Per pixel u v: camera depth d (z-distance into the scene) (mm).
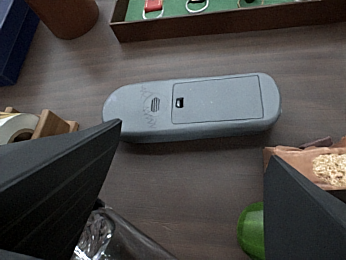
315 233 68
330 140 170
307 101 213
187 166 214
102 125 94
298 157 143
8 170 51
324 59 226
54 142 69
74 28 308
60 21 295
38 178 55
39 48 331
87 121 260
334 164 137
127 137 215
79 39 319
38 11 286
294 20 240
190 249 187
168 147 226
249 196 192
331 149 140
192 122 201
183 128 201
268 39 250
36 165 56
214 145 216
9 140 198
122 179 223
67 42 322
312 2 221
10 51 303
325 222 65
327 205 67
